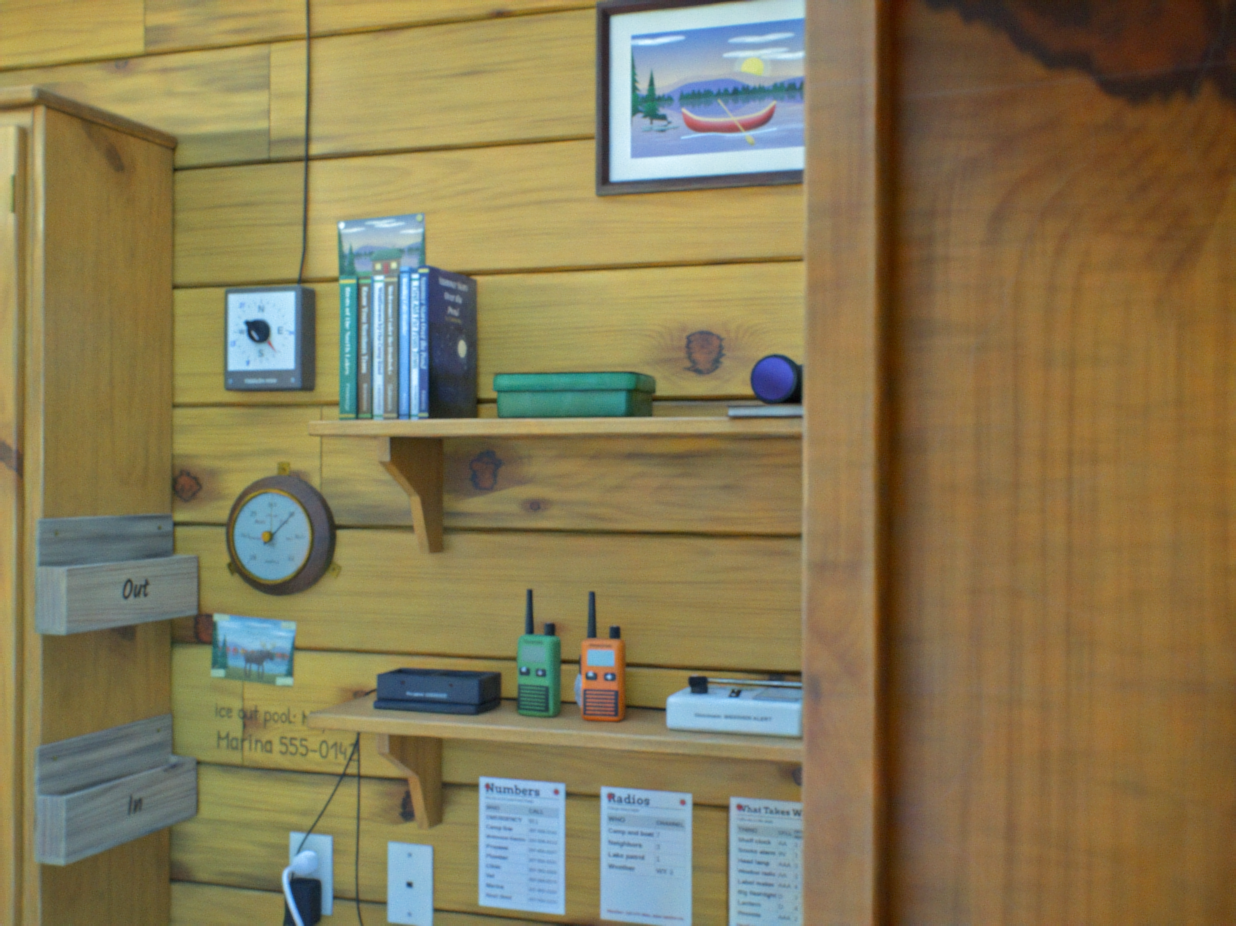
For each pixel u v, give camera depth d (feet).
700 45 6.250
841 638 1.118
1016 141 1.131
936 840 1.148
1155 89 1.098
